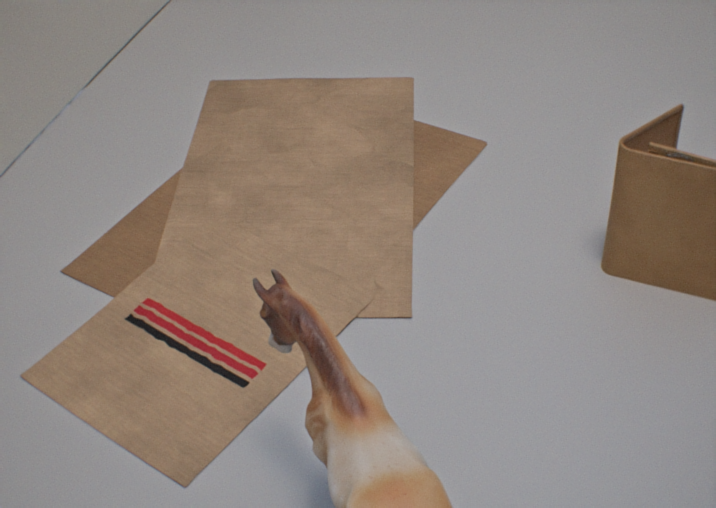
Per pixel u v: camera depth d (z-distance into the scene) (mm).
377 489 464
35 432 658
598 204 813
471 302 735
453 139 886
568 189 829
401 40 1024
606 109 916
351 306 732
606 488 607
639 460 621
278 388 679
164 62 1013
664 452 624
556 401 661
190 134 913
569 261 763
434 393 672
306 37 1037
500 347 700
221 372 692
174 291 752
